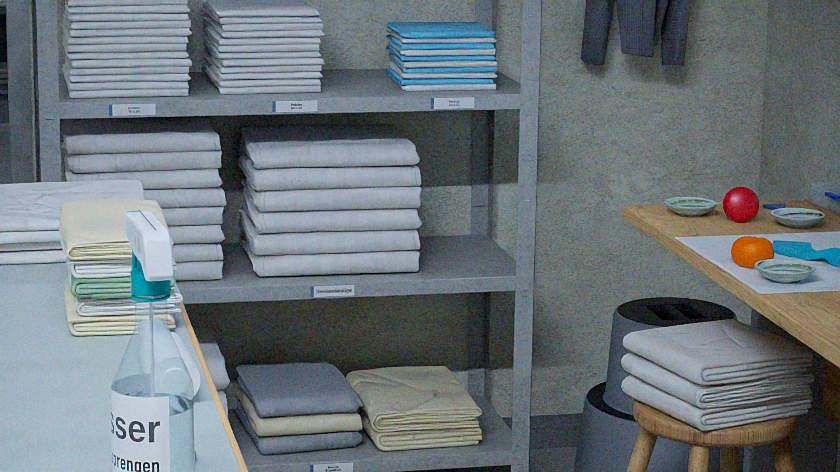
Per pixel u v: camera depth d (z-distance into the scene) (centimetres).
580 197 456.2
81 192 276.1
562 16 445.9
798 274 312.7
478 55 408.7
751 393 340.8
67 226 231.8
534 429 465.9
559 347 463.2
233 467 183.4
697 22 453.0
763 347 346.2
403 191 410.4
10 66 422.5
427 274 414.4
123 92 393.1
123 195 274.7
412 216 412.0
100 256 223.9
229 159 437.1
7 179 769.4
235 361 447.4
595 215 458.0
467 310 456.5
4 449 187.3
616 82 452.0
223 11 395.7
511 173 451.5
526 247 413.1
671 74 454.4
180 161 399.6
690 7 451.8
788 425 344.3
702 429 338.1
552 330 461.9
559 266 458.9
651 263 463.5
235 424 437.1
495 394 462.4
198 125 409.3
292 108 396.3
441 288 411.3
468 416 422.4
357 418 419.8
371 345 453.4
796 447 383.2
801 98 438.8
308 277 410.4
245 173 420.2
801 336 291.7
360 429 420.4
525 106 406.1
